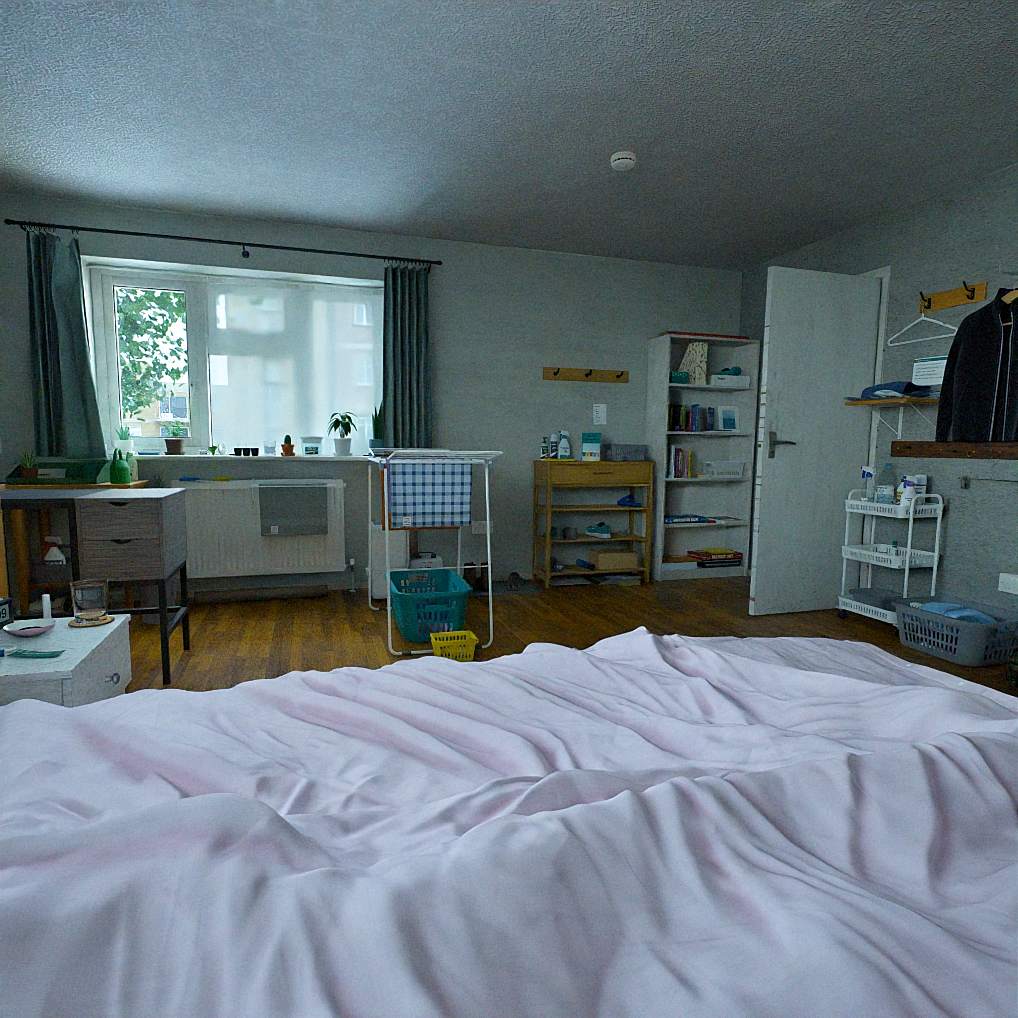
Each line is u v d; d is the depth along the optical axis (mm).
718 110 2599
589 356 4684
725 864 502
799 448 3728
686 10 2004
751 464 4845
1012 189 3068
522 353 4533
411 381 4211
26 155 3084
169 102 2585
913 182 3280
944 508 3433
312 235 4045
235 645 3126
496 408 4521
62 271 3486
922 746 628
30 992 330
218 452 4071
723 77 2366
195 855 421
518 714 1073
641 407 4853
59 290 3522
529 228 4046
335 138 2876
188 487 3874
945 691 829
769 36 2126
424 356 4174
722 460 5082
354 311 4265
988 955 415
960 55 2217
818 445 3768
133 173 3278
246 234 3935
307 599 4054
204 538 3934
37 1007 325
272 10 2026
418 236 4227
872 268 3835
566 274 4563
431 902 403
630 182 3320
